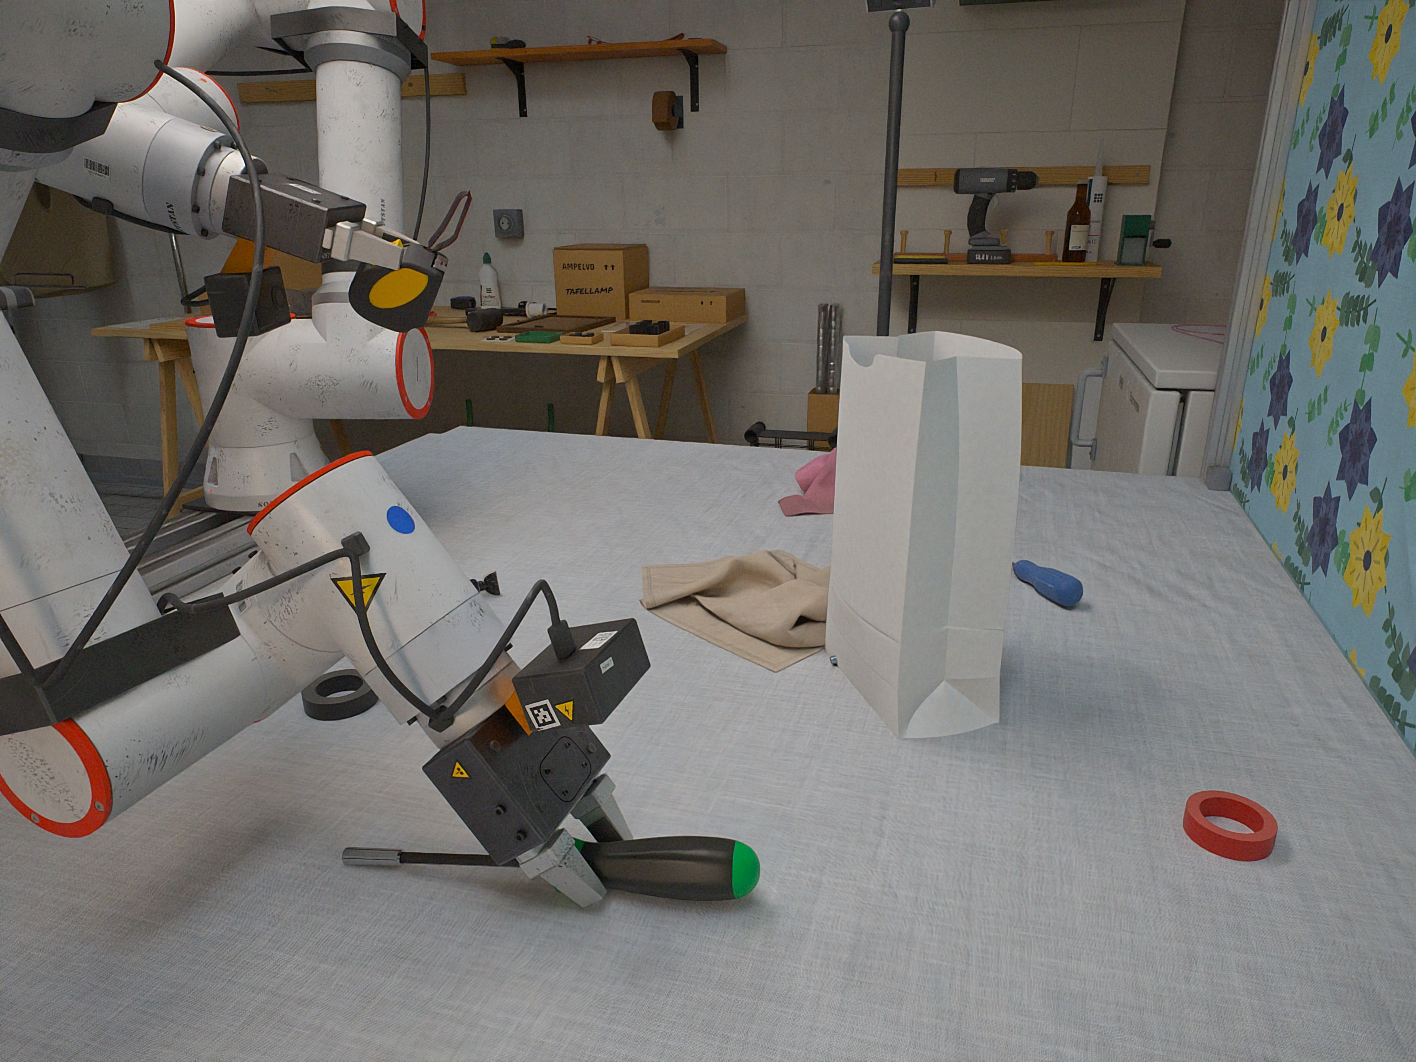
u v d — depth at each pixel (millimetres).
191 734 480
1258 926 523
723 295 2683
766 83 2690
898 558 663
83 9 509
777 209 2800
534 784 513
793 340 2923
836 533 766
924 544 657
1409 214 777
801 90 2671
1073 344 2653
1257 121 2411
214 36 956
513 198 3005
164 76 751
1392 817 612
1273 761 673
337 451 3520
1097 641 854
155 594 932
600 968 498
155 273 3464
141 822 618
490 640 518
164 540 1029
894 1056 446
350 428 3469
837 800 634
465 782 503
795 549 1080
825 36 2608
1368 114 894
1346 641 821
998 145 2533
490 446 1531
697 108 2760
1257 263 1203
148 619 473
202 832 608
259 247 479
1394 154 821
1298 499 987
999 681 714
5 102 518
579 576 1009
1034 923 526
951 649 701
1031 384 2708
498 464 1429
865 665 735
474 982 490
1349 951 505
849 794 640
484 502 1253
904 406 629
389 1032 461
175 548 985
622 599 951
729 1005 475
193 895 553
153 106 709
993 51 2461
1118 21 2367
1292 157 1133
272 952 511
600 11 2743
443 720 501
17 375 442
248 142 3185
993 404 644
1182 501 1234
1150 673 797
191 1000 481
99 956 509
